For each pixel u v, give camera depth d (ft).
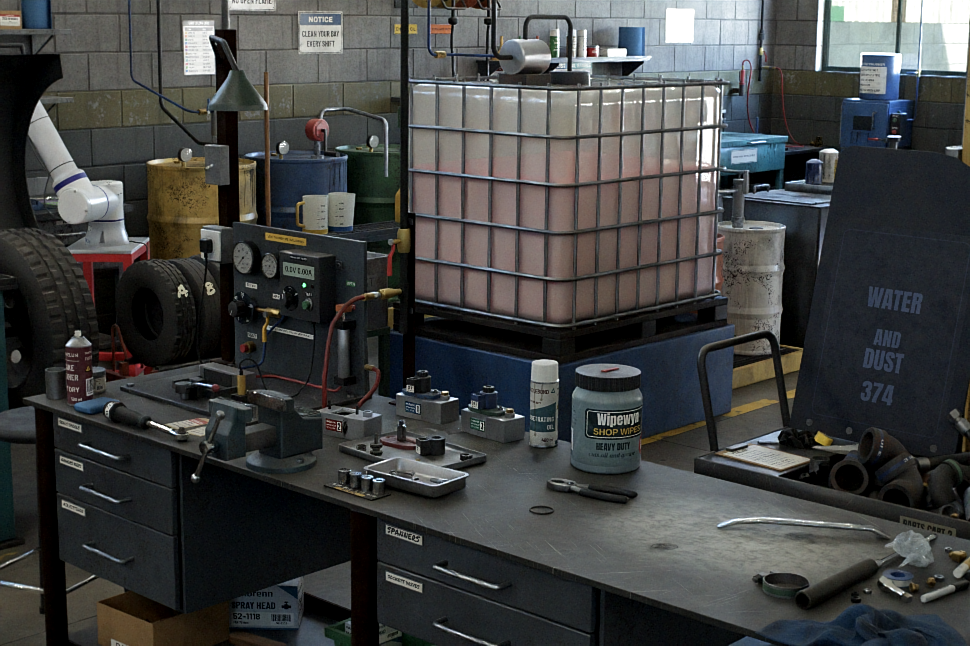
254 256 14.170
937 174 15.338
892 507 13.638
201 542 12.491
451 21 31.385
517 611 9.870
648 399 22.550
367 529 10.725
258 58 29.721
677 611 8.906
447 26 33.281
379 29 31.889
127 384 13.768
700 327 23.377
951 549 9.845
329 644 13.914
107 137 27.519
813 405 15.975
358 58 31.580
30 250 17.859
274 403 11.349
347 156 29.024
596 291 21.461
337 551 13.620
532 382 12.087
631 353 22.090
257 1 29.488
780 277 26.717
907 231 15.486
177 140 28.624
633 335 22.434
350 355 13.583
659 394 22.733
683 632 10.131
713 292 23.560
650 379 22.516
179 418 12.877
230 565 12.748
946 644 8.132
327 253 13.604
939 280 15.210
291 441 11.482
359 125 31.862
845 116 39.882
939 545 9.977
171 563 12.408
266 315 14.018
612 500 10.777
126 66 27.596
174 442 12.160
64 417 13.193
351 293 13.464
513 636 9.924
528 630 9.826
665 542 9.987
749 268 26.401
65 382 13.492
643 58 37.139
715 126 22.939
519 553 9.753
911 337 15.342
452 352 22.219
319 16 30.654
